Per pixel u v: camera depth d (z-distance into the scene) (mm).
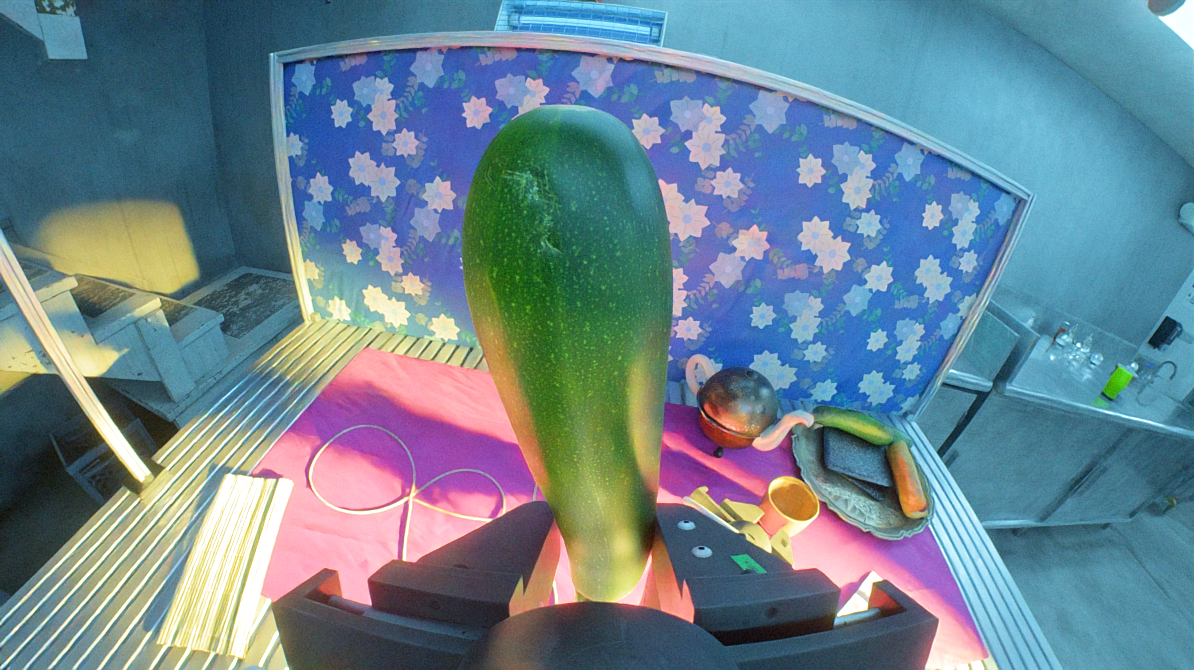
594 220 68
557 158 64
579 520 116
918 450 671
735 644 66
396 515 433
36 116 569
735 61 1136
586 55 479
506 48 478
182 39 1016
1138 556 1059
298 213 636
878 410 765
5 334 384
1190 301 1044
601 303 74
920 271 588
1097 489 1012
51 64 555
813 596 67
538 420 91
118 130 895
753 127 511
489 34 452
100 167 867
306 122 539
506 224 68
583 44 459
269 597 296
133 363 760
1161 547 1080
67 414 847
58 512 680
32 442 696
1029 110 934
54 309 497
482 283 76
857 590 406
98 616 193
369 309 743
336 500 427
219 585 277
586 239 68
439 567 81
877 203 540
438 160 576
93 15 617
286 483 414
